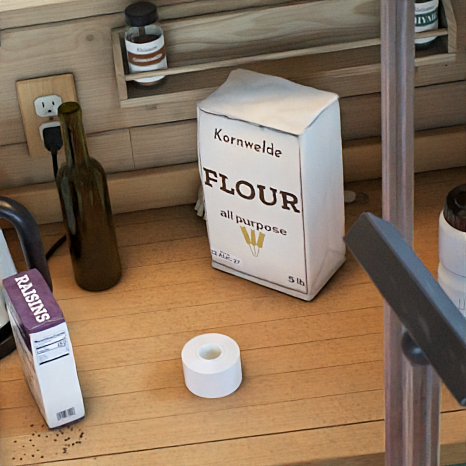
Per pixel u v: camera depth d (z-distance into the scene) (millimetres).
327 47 1546
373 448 1358
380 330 1494
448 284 1353
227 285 1594
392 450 1182
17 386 1508
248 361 1485
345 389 1429
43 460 1412
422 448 903
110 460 1398
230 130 1471
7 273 1538
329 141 1460
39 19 1588
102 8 1582
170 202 1729
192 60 1613
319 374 1453
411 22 925
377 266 861
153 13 1533
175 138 1696
